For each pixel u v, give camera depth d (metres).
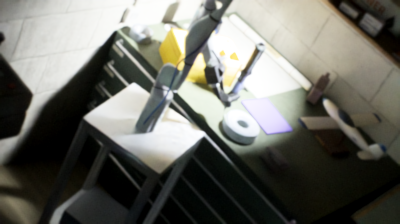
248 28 4.302
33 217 3.871
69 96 4.017
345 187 3.610
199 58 3.671
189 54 3.127
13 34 3.387
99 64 3.991
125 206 4.142
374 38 3.611
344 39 4.039
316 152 3.732
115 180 4.157
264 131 3.685
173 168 3.636
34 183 4.049
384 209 3.394
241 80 3.682
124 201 4.140
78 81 3.975
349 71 4.056
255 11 4.402
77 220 3.636
